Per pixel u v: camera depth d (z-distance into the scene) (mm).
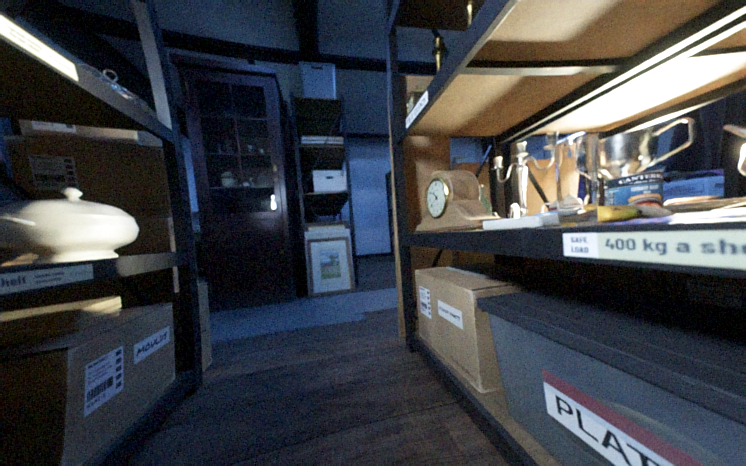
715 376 344
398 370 1061
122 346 771
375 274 3538
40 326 720
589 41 704
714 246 277
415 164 1298
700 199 1079
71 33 2733
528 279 815
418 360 1129
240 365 1226
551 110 1016
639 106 1163
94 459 688
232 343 1500
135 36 2582
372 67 3043
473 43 593
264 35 2948
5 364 622
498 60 716
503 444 607
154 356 889
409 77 1248
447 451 684
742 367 361
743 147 1713
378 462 666
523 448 577
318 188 2796
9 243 665
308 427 797
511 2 502
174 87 3823
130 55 3270
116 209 810
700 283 865
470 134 1236
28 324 717
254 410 900
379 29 2953
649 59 768
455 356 869
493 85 832
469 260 1428
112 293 1043
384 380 998
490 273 883
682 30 721
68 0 2704
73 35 2746
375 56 3354
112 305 840
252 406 922
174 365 989
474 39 589
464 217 790
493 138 1300
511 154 1310
